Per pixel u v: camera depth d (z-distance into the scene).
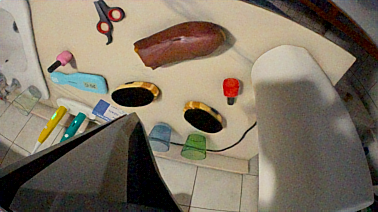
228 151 0.564
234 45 0.295
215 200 0.484
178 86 0.387
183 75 0.362
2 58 0.441
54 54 0.360
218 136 0.506
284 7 0.883
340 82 0.612
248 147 0.530
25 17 0.260
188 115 0.401
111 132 0.051
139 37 0.308
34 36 0.320
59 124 0.521
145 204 0.055
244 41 0.285
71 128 0.443
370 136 0.449
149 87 0.377
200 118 0.404
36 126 0.492
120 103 0.409
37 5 0.253
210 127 0.426
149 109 0.461
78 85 0.412
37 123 0.501
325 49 0.258
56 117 0.452
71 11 0.271
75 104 0.480
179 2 0.249
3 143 0.394
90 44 0.330
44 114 0.518
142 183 0.063
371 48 0.404
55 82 0.418
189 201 0.467
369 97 0.534
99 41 0.323
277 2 0.870
